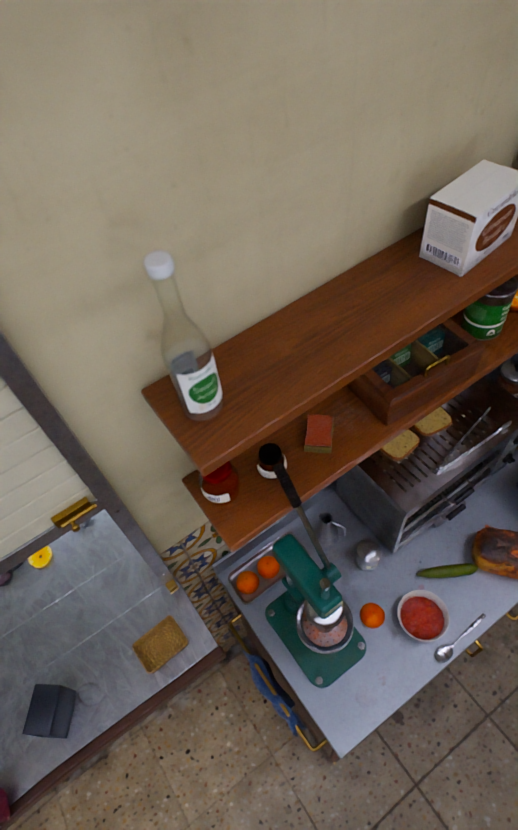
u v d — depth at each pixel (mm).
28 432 800
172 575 1402
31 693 1358
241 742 2114
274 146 750
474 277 974
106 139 608
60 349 762
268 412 844
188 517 1320
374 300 969
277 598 1531
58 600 1500
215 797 2014
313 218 890
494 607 1468
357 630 1457
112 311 772
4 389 722
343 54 716
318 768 2031
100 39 539
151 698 1320
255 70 658
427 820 1906
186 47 592
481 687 2129
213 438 826
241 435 823
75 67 542
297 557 1152
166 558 1395
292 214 856
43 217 624
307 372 884
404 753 2027
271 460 1080
